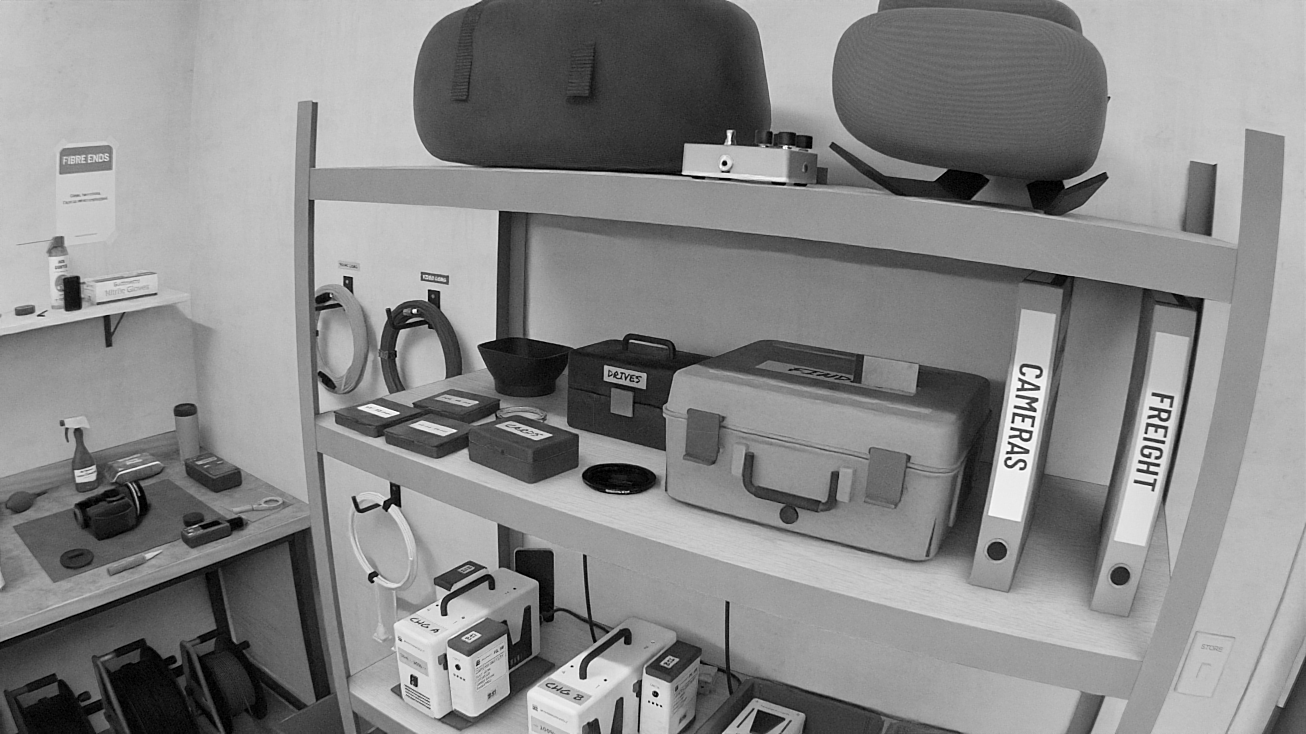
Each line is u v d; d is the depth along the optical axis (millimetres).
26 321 1632
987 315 1146
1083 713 1127
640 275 1437
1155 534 900
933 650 736
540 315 1566
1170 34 923
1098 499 1020
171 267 2229
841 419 851
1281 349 913
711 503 950
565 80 967
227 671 2189
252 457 2242
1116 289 1038
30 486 1832
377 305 1809
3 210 1670
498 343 1458
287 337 2029
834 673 1371
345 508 2018
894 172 1181
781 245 1295
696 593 1492
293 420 2078
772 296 1318
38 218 1780
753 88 958
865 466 842
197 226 2226
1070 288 847
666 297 1418
